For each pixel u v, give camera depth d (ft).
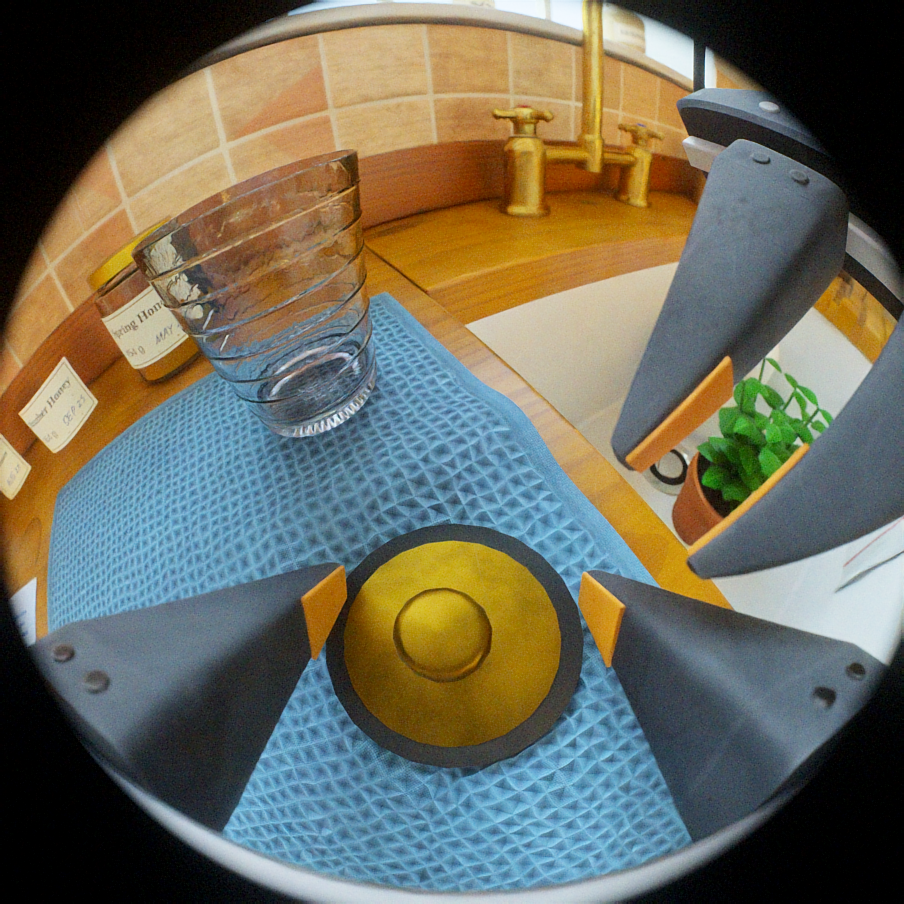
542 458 0.401
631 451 0.189
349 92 0.603
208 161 0.551
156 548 0.359
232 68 0.350
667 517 1.266
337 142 0.728
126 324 0.444
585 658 0.281
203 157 0.533
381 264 0.771
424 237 0.863
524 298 0.831
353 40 0.448
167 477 0.429
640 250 0.903
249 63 0.365
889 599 0.341
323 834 0.176
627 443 0.190
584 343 1.138
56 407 0.381
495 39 0.576
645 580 0.318
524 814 0.195
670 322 0.175
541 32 0.555
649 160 0.934
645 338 1.348
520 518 0.368
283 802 0.194
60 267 0.411
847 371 0.924
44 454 0.527
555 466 0.398
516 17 0.469
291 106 0.557
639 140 0.887
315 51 0.433
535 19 0.482
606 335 1.175
